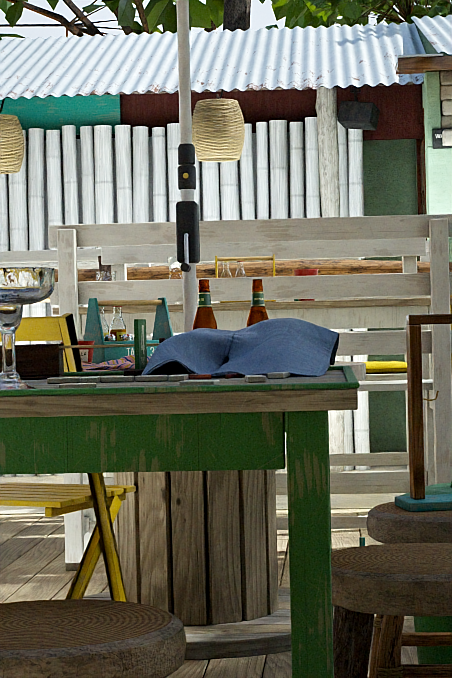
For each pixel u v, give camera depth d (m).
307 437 1.961
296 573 1.964
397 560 2.285
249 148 8.522
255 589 3.989
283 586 4.487
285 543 5.688
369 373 6.238
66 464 2.000
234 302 5.974
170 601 3.940
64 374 2.774
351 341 5.161
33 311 8.617
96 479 3.401
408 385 2.936
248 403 1.923
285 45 8.986
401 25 9.475
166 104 8.719
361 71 8.124
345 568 2.221
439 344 5.088
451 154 7.538
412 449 2.920
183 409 1.929
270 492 4.063
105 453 1.996
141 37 9.456
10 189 8.617
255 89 7.873
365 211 9.462
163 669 1.776
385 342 5.156
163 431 1.990
